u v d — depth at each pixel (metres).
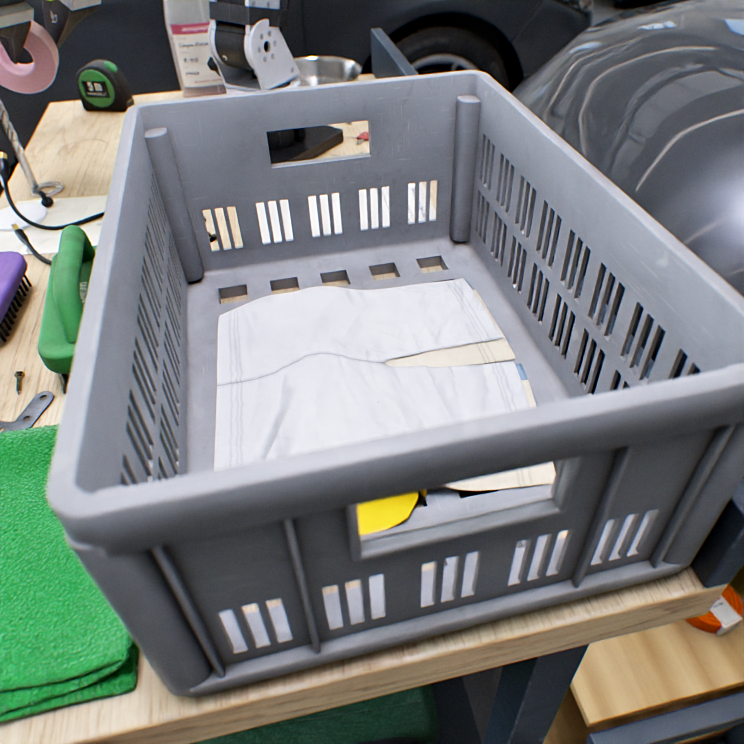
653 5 0.869
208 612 0.269
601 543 0.367
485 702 1.150
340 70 0.995
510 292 0.533
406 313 0.526
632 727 0.806
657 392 0.237
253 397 0.453
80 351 0.261
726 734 1.009
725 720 0.811
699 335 0.302
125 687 0.318
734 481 0.294
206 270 0.585
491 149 0.519
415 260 0.599
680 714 0.817
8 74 0.616
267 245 0.584
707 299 0.292
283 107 0.504
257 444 0.417
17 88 0.627
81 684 0.313
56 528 0.380
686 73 0.657
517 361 0.488
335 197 0.720
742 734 0.967
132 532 0.210
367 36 2.202
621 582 0.339
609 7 5.032
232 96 0.491
